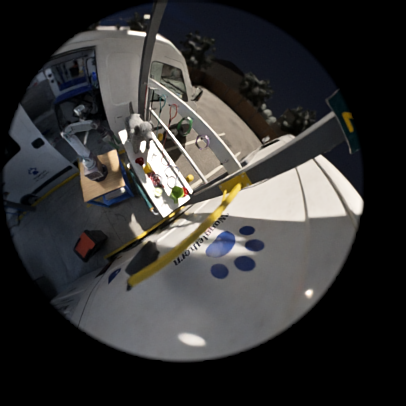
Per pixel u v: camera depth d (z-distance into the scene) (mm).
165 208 916
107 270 575
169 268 400
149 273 186
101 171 761
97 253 930
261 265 183
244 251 284
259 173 363
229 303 123
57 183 955
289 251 147
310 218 152
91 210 1154
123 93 904
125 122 773
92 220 1105
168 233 966
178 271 356
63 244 668
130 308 163
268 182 618
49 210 708
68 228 833
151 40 283
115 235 1185
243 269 213
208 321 88
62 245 648
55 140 1010
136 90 987
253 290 124
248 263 223
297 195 290
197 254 425
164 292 246
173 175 1083
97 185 795
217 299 152
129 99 1049
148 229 1396
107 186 840
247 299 108
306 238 125
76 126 287
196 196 941
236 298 128
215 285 209
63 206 904
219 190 642
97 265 836
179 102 546
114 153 991
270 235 261
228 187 556
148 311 153
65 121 1070
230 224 514
